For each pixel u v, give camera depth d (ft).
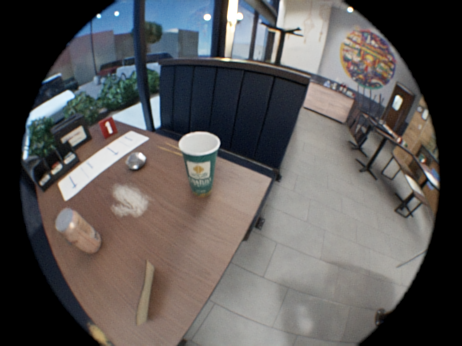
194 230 1.155
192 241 1.088
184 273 0.908
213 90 2.990
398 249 3.180
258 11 5.706
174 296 0.783
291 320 2.240
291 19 9.069
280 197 4.718
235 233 1.171
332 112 11.262
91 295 0.616
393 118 10.331
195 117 3.528
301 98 2.321
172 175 1.555
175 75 3.138
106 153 1.735
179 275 0.893
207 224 1.206
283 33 3.567
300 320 2.217
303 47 10.605
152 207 1.255
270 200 4.603
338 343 1.599
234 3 3.850
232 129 3.278
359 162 6.865
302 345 1.765
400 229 3.804
